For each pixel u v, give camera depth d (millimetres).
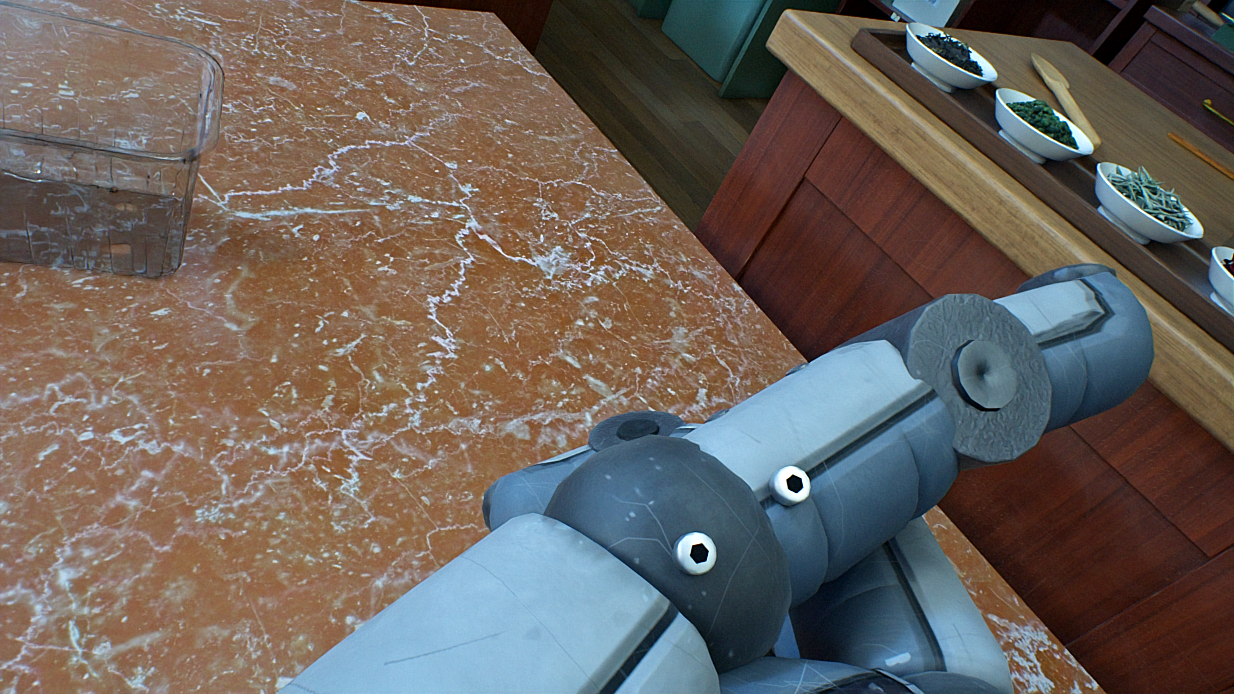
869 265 748
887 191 714
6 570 362
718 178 2515
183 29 698
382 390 511
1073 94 920
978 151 652
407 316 564
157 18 695
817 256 787
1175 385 558
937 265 694
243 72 688
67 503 392
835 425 60
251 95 670
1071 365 69
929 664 58
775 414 60
